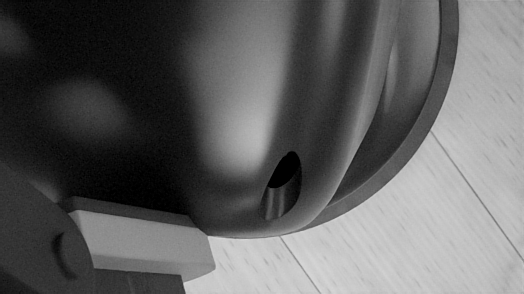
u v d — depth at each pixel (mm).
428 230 308
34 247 134
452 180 306
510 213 305
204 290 315
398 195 308
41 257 135
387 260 310
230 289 315
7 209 132
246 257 314
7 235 130
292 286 313
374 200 309
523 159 304
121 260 155
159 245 163
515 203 305
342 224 310
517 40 302
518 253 306
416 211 308
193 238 174
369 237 310
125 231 156
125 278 161
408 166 307
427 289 309
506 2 302
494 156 305
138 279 164
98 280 155
